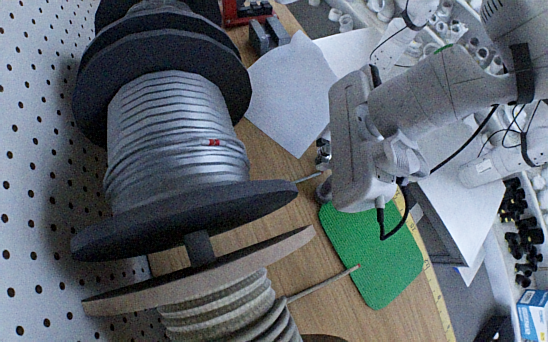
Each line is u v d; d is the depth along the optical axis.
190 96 0.158
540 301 0.547
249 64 0.425
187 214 0.093
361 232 0.323
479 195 0.575
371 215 0.336
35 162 0.113
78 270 0.129
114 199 0.122
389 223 0.335
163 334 0.213
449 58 0.133
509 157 0.399
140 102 0.139
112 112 0.143
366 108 0.250
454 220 0.523
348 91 0.279
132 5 0.199
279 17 0.510
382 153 0.171
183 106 0.147
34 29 0.109
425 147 0.604
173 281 0.075
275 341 0.120
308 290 0.277
